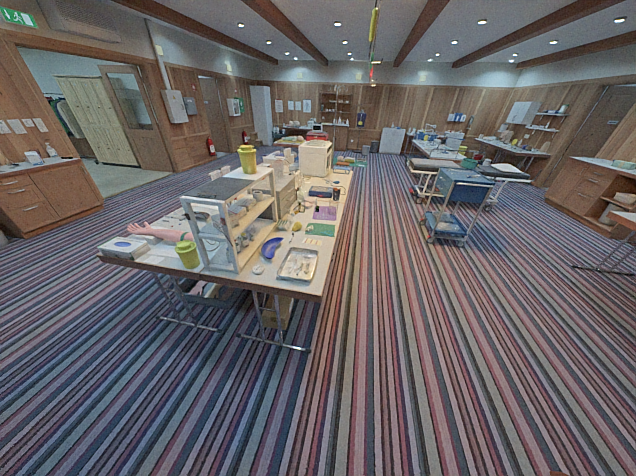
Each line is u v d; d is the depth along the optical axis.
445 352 1.666
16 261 2.368
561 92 5.050
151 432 1.210
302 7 3.253
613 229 3.206
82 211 3.248
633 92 4.139
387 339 1.740
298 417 1.292
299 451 1.166
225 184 1.187
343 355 1.617
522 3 2.846
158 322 1.797
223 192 1.087
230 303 1.924
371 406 1.351
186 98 5.089
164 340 1.667
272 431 1.233
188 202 1.027
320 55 6.190
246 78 7.500
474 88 6.938
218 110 6.669
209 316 1.863
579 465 1.160
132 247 1.322
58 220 2.998
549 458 1.179
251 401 1.352
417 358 1.618
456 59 6.358
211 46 5.727
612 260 2.791
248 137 8.162
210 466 1.107
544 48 4.857
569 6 2.793
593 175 3.582
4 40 2.548
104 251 1.327
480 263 2.637
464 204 4.222
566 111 4.851
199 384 1.421
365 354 1.630
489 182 2.382
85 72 4.863
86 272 2.263
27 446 1.145
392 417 1.308
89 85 4.513
